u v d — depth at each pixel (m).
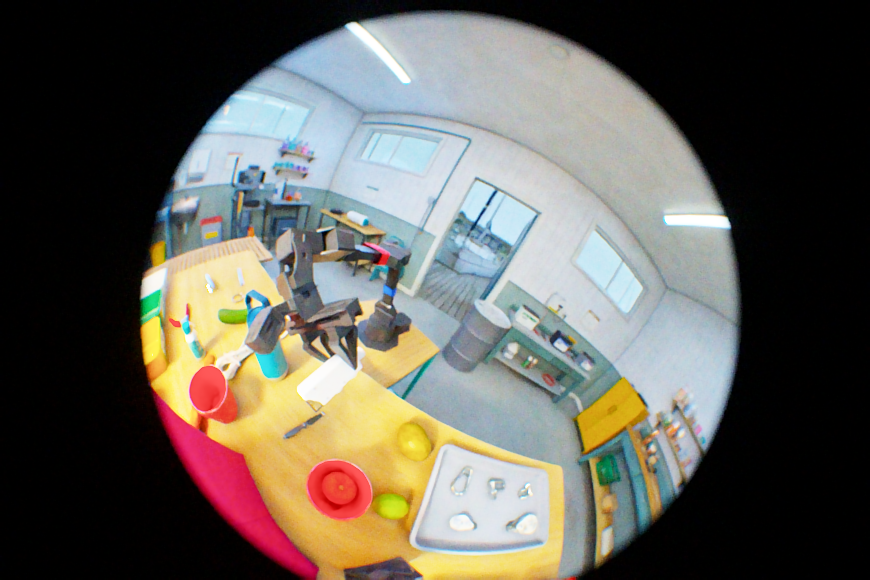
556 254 1.907
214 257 0.403
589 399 2.171
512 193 1.791
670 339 0.976
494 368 2.250
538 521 0.187
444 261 6.844
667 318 1.126
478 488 0.279
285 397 0.260
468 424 1.348
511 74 0.394
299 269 0.161
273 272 1.527
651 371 1.165
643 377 1.274
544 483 0.299
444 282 4.151
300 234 0.161
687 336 0.651
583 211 1.552
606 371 2.129
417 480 0.262
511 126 1.180
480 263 6.853
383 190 2.252
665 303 1.222
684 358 0.621
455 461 0.333
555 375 2.503
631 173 0.588
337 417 0.304
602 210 1.425
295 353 0.359
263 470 0.108
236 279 0.356
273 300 0.427
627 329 1.793
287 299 0.163
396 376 0.622
